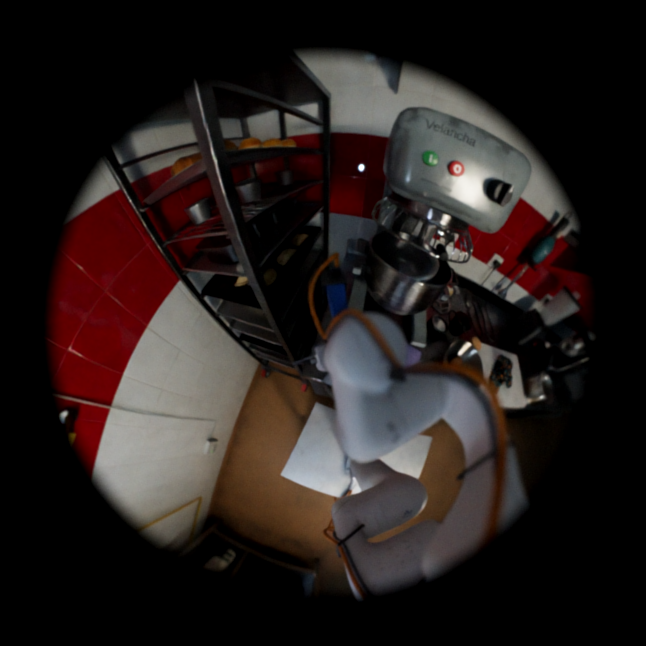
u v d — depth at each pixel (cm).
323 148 34.6
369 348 12.4
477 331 54.9
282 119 25.2
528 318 41.7
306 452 41.0
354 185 50.5
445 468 77.3
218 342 76.2
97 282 13.6
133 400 26.7
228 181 13.0
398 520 10.4
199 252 40.7
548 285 30.9
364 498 15.5
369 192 51.4
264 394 123.2
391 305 41.1
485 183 9.1
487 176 8.1
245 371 109.9
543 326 31.6
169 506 25.1
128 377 25.9
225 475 80.5
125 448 18.1
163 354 41.9
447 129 6.1
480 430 6.9
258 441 101.6
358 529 10.0
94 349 14.4
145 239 24.7
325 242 74.4
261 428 107.8
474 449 6.8
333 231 74.7
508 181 6.5
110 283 17.6
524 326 44.4
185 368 54.4
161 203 24.1
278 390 125.5
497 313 60.9
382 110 19.2
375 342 11.9
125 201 13.1
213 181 12.0
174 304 44.4
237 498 69.6
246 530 51.2
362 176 45.9
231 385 94.0
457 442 88.5
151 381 35.8
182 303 48.4
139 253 24.4
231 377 93.1
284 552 41.4
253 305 42.9
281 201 29.9
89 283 11.4
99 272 13.6
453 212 16.4
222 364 82.3
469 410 8.9
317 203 56.9
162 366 41.5
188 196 32.1
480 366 39.1
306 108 22.9
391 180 17.2
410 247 46.8
